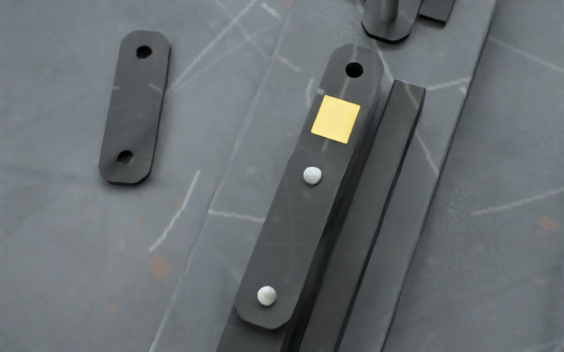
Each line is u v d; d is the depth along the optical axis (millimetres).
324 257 378
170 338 369
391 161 376
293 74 406
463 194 394
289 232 358
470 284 381
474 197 394
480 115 406
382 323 369
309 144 373
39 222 395
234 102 411
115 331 379
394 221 383
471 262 385
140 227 393
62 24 427
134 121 407
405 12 412
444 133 395
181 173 401
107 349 377
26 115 412
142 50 421
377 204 370
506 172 397
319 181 364
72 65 420
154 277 386
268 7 427
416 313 378
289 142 395
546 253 385
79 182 401
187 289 376
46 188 400
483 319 377
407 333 376
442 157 392
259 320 347
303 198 362
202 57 419
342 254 364
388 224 382
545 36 418
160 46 419
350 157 370
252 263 354
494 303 379
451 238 388
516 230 389
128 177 398
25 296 385
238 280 376
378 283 374
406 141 379
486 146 401
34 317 382
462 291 381
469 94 410
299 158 368
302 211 361
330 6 417
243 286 351
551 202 392
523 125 404
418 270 384
